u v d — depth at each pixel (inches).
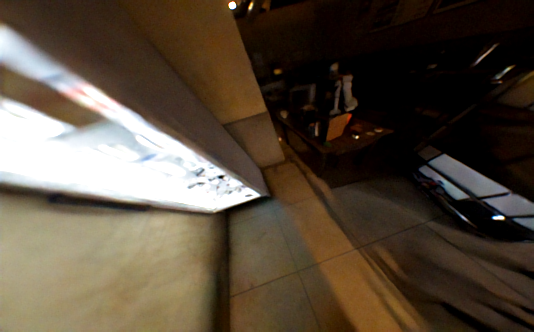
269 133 48.61
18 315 11.79
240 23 122.84
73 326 13.74
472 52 63.78
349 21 107.59
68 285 14.68
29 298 12.56
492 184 27.43
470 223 31.53
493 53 58.61
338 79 39.30
